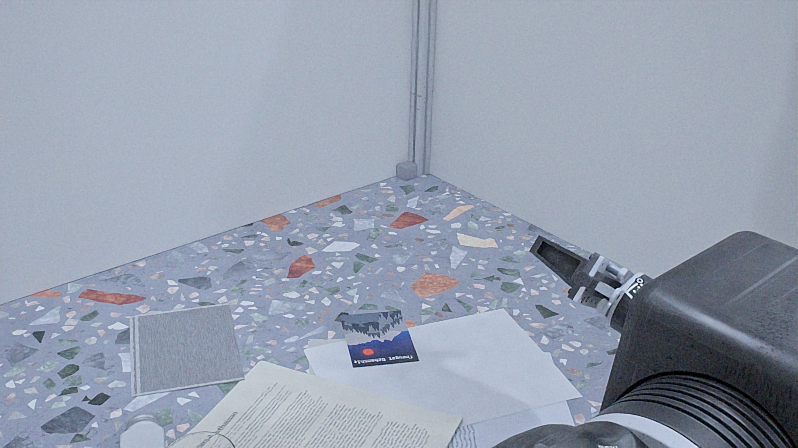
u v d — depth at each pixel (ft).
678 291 1.267
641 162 4.145
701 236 4.002
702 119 3.825
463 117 5.032
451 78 5.017
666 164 4.038
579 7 4.168
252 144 4.589
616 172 4.279
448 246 4.594
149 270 4.310
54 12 3.675
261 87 4.492
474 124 4.976
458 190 5.214
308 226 4.761
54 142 3.886
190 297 4.098
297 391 3.491
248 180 4.659
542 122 4.565
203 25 4.147
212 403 3.418
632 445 1.105
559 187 4.603
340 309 4.034
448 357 3.710
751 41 3.547
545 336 3.876
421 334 3.862
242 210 4.708
